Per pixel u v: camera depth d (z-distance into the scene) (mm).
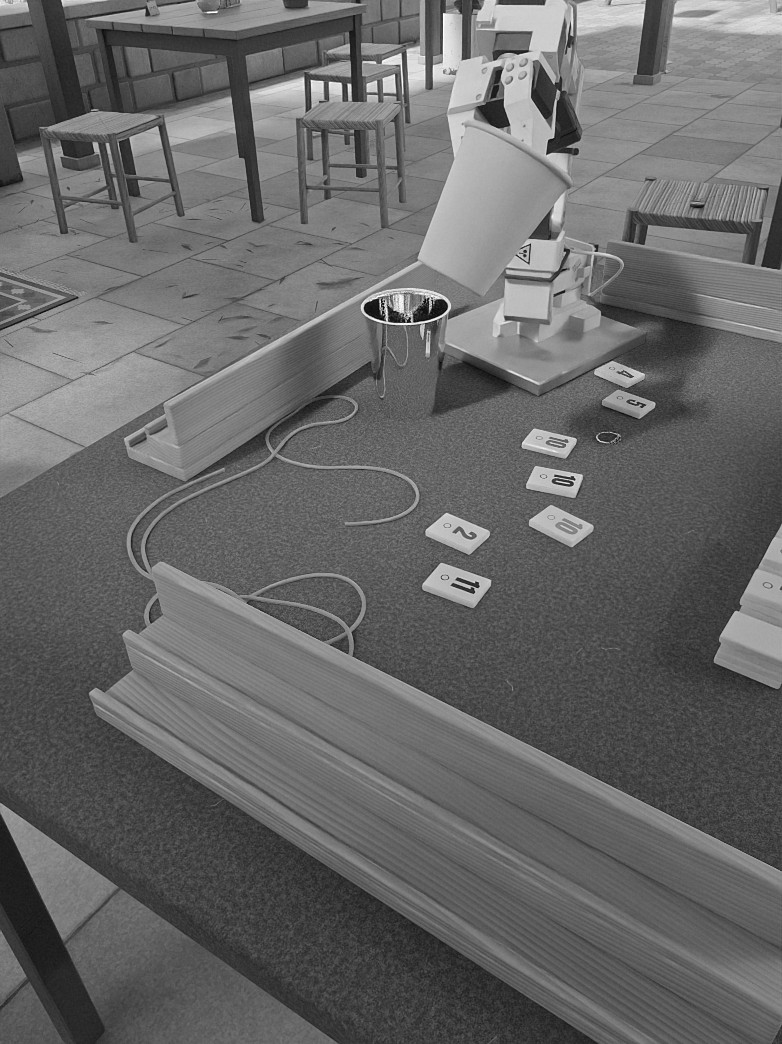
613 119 4448
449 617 579
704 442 746
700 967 350
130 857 442
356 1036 374
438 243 556
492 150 529
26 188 3712
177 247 3064
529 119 567
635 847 383
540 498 685
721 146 3968
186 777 481
